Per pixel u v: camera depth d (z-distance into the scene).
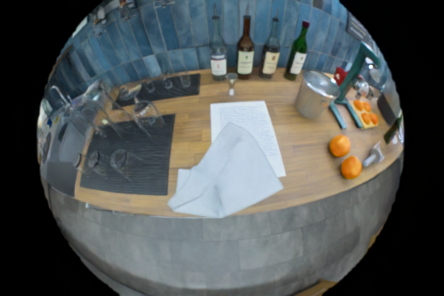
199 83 0.580
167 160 0.405
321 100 0.368
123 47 0.455
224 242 0.990
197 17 0.410
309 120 0.465
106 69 0.526
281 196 0.345
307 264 0.788
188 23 0.429
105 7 0.204
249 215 1.095
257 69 0.629
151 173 0.388
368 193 1.003
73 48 0.293
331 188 0.338
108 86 0.618
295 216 1.051
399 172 0.863
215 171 0.364
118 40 0.414
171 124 0.468
